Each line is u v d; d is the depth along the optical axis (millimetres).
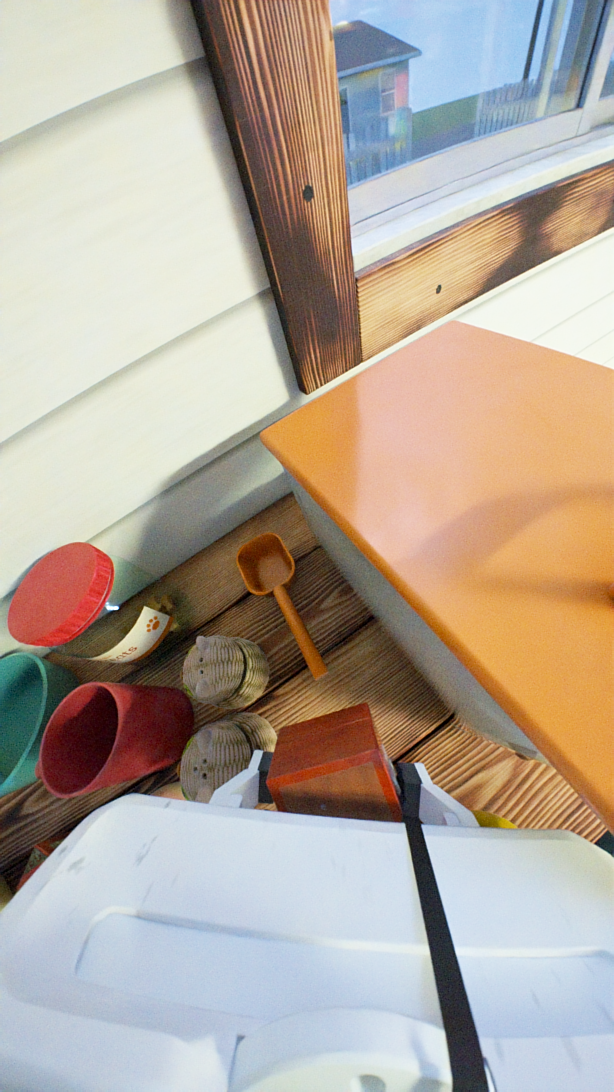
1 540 244
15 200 129
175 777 257
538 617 97
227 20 111
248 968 60
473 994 56
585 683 84
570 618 94
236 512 382
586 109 276
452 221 256
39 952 55
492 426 146
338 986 58
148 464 272
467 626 101
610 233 374
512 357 171
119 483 269
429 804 124
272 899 74
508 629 97
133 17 105
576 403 140
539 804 191
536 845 90
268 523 387
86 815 257
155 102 129
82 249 156
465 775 210
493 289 320
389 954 64
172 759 253
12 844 256
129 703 215
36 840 254
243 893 75
